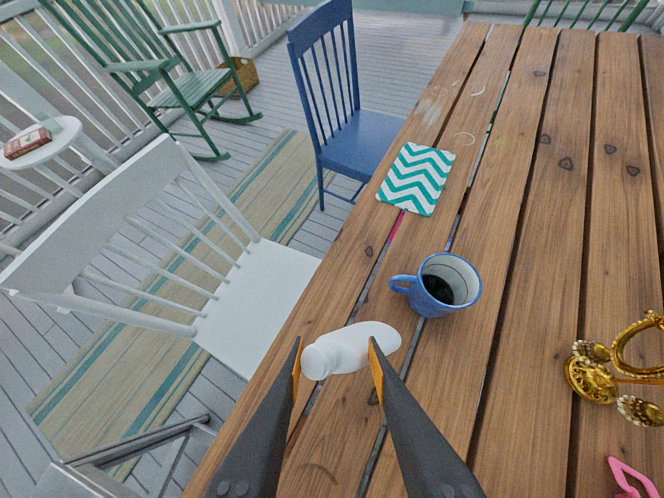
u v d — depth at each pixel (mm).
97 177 1794
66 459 491
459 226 446
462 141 557
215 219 646
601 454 275
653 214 415
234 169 1709
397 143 578
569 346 331
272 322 680
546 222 430
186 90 1518
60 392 1068
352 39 910
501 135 553
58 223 379
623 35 709
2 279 334
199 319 708
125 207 458
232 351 652
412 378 333
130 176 443
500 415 302
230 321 695
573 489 267
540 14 2353
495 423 299
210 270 676
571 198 449
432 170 517
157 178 486
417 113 628
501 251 412
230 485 74
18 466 950
